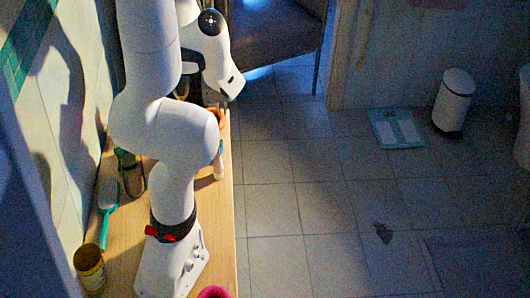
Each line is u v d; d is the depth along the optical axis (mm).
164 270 1020
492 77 2680
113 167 1327
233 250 1147
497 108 2803
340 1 2390
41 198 269
